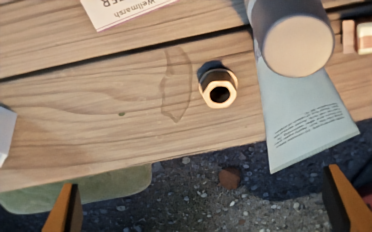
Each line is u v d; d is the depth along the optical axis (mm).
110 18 586
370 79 657
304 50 447
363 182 1762
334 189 218
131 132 678
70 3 595
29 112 658
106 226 1833
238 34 622
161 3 581
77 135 676
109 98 654
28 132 671
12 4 592
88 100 654
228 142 691
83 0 575
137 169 1126
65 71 634
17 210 1170
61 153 688
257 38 457
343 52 638
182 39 630
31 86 641
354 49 624
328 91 515
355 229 197
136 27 613
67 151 687
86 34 614
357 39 614
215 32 627
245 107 668
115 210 1798
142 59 631
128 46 623
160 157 697
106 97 653
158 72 640
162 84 648
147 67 636
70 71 634
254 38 602
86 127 671
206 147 693
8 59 623
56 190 1141
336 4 609
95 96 651
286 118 514
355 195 212
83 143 682
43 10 598
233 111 670
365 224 197
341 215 206
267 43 443
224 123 677
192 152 696
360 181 1760
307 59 451
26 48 618
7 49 618
